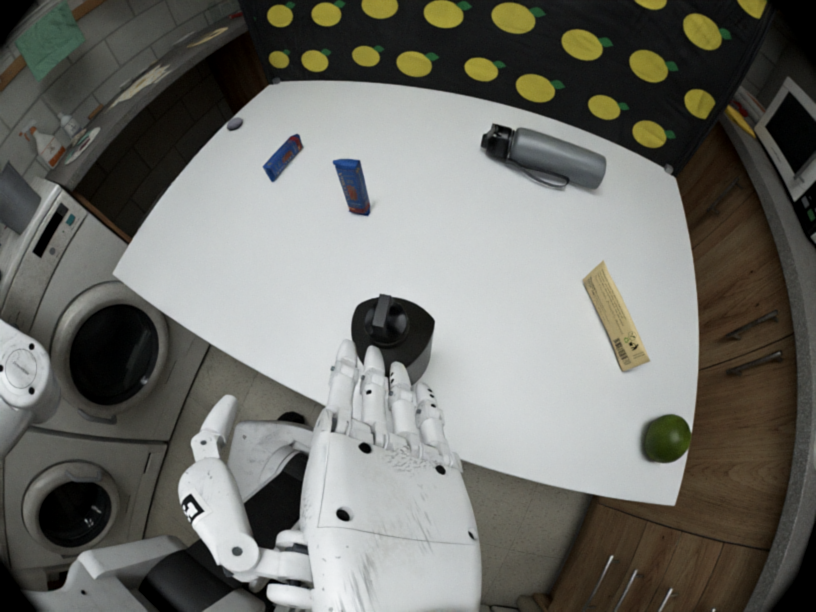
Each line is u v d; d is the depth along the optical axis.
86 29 0.386
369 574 0.066
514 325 0.406
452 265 0.447
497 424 0.357
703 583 0.199
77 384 0.536
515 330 0.403
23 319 0.345
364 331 0.257
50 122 0.494
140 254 0.510
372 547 0.075
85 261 0.531
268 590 0.060
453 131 0.574
